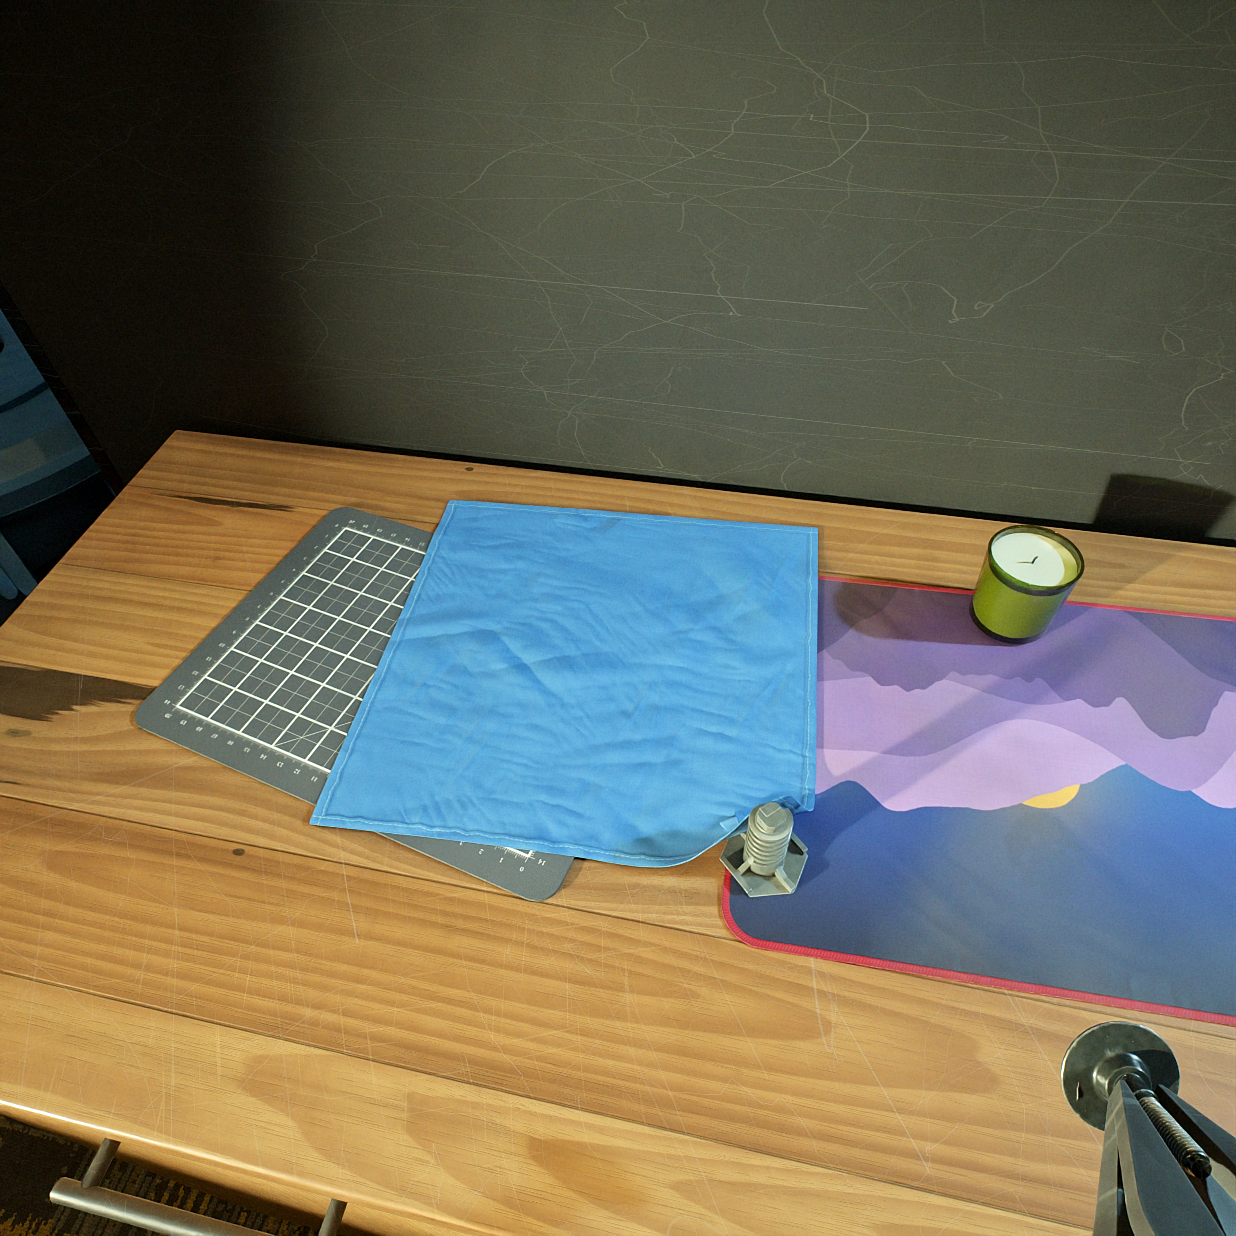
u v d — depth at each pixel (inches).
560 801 19.30
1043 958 16.76
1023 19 16.56
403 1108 15.51
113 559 25.22
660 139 19.56
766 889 17.82
